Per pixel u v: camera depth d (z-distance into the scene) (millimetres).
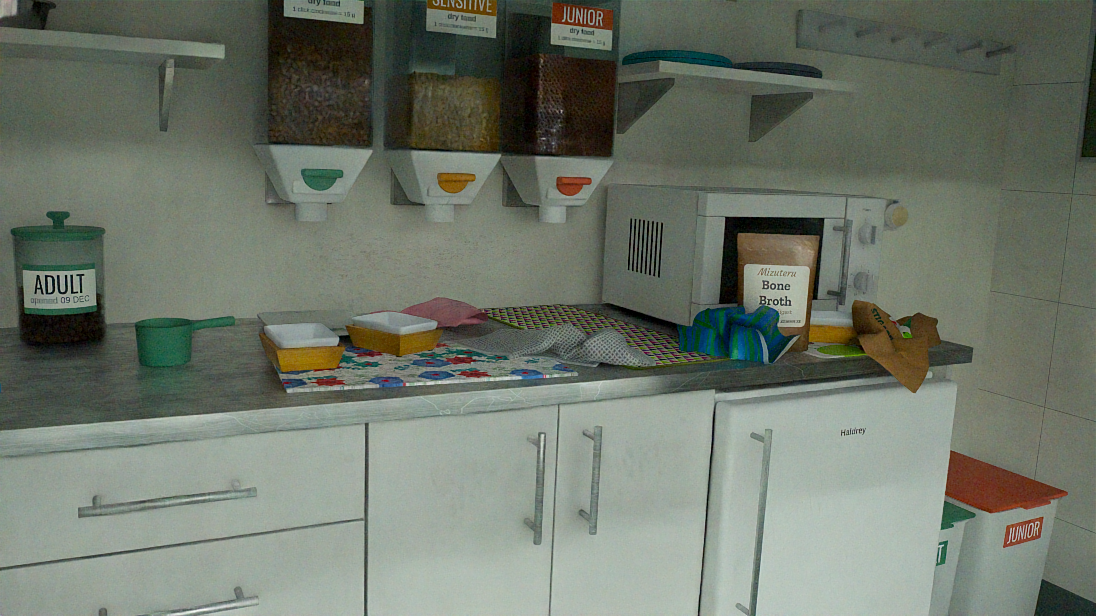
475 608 1312
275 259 1670
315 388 1172
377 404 1150
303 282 1701
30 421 992
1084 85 2327
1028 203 2505
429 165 1575
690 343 1486
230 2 1563
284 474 1149
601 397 1306
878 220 1820
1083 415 2379
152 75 1524
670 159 2037
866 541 1623
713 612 1487
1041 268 2476
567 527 1363
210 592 1128
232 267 1637
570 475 1351
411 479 1232
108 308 1551
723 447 1448
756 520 1487
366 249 1747
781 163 2187
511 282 1902
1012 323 2563
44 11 1311
